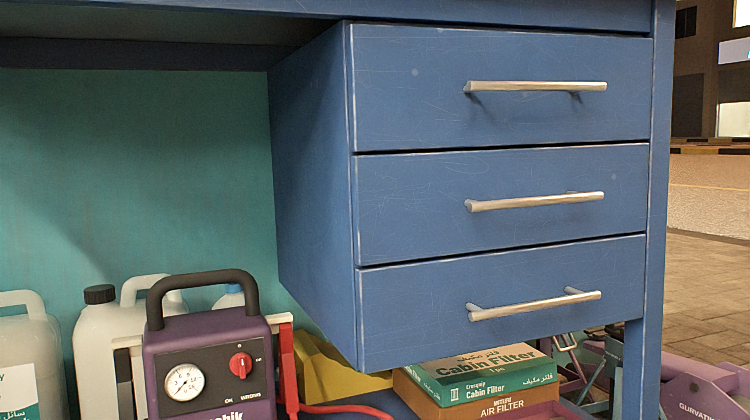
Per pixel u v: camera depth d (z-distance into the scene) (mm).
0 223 992
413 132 643
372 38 610
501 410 973
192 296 1135
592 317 782
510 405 979
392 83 625
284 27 903
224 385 821
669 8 770
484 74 669
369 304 647
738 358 1596
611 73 744
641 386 840
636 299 811
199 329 834
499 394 965
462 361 1016
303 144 830
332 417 1016
